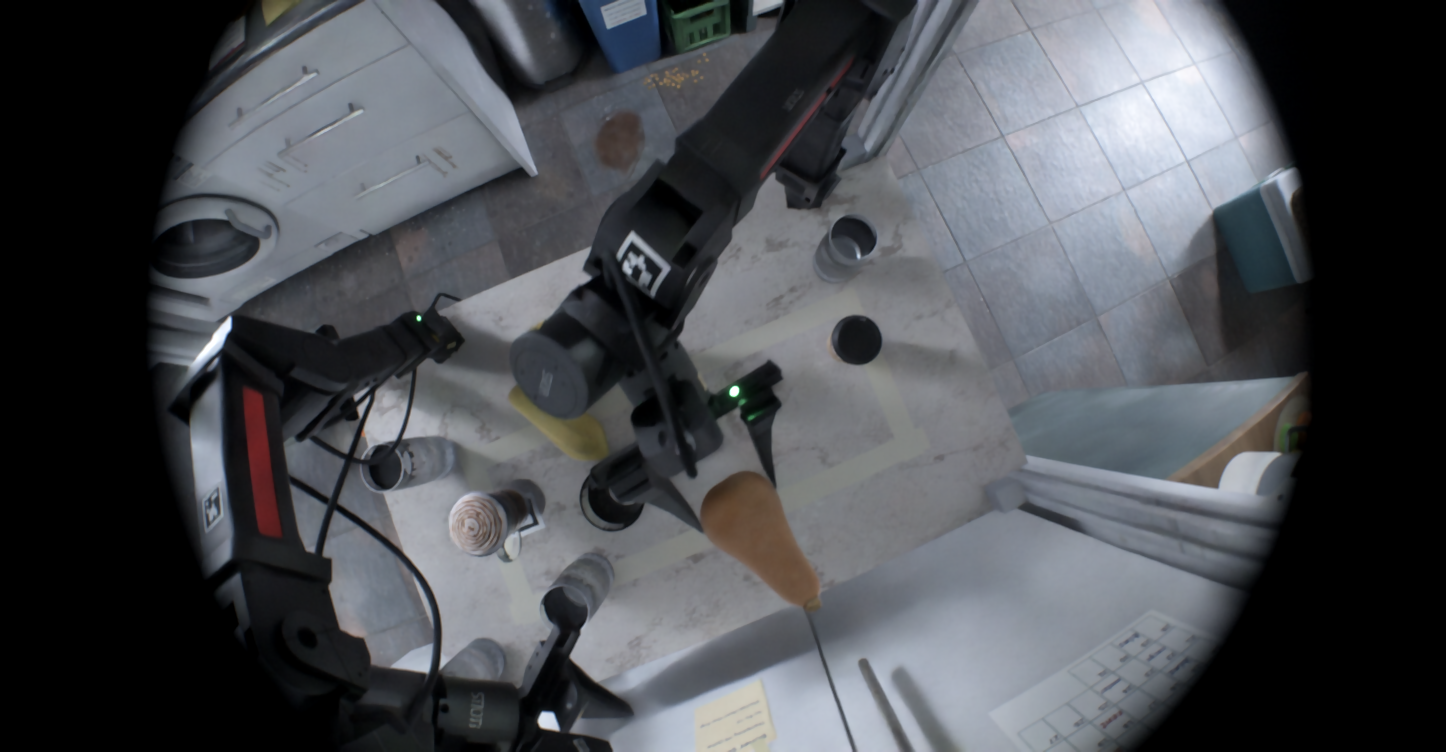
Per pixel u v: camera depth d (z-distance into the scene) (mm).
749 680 706
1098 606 520
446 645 695
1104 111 1732
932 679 541
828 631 753
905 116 675
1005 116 1725
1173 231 1668
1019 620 570
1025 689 457
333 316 1637
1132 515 472
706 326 759
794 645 754
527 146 1714
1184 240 1664
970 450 733
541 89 1744
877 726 504
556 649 317
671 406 238
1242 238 1580
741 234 779
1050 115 1727
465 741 268
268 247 1362
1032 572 656
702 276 322
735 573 711
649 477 378
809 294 765
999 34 1773
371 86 1045
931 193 1685
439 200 1668
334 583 1512
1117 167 1701
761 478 414
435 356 716
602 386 312
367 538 1534
